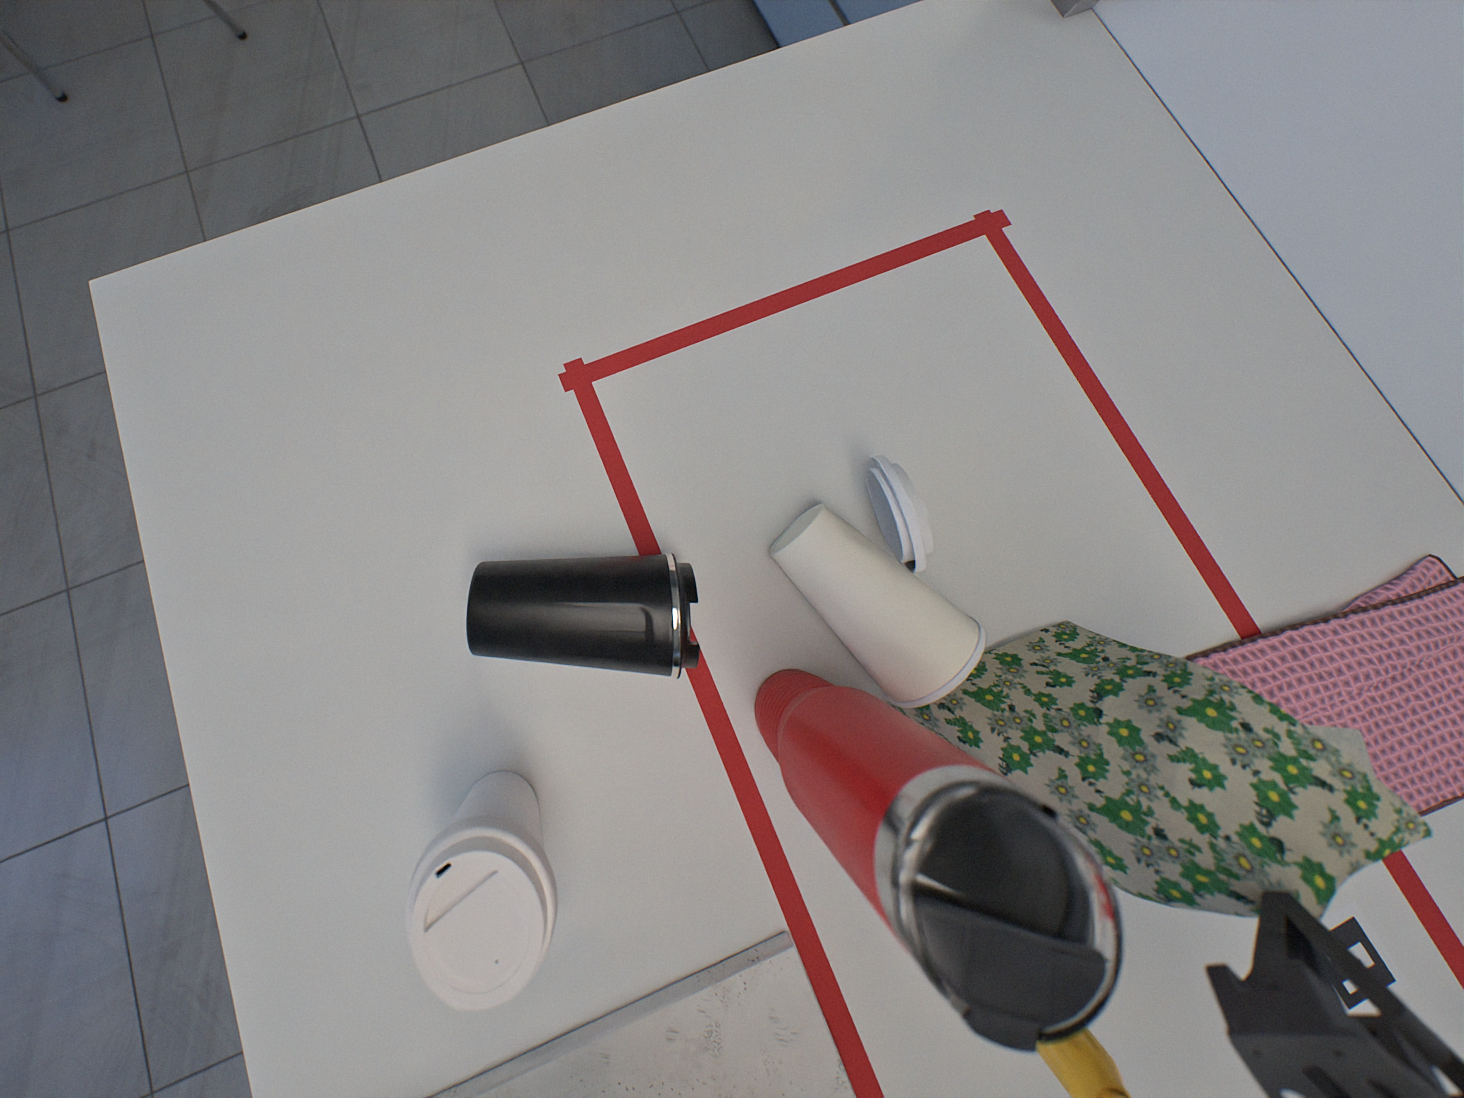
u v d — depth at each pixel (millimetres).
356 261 556
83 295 1344
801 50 610
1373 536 487
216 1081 991
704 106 594
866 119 589
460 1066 406
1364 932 420
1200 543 486
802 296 543
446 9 1532
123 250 1371
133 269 556
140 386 527
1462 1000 410
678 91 599
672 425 515
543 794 446
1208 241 553
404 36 1512
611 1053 395
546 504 499
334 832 441
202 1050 1002
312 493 503
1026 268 548
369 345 535
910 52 608
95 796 1097
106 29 1526
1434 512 491
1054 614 474
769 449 509
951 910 233
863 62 605
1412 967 415
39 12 1541
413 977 419
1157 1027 408
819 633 472
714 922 425
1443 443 491
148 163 1427
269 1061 408
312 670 469
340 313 543
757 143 583
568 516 496
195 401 524
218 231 1380
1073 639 443
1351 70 465
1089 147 579
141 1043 1005
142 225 1386
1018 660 441
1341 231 503
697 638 472
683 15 1520
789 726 368
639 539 491
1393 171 464
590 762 451
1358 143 476
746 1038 397
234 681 467
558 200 569
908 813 249
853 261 551
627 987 416
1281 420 511
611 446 510
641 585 409
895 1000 413
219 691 466
